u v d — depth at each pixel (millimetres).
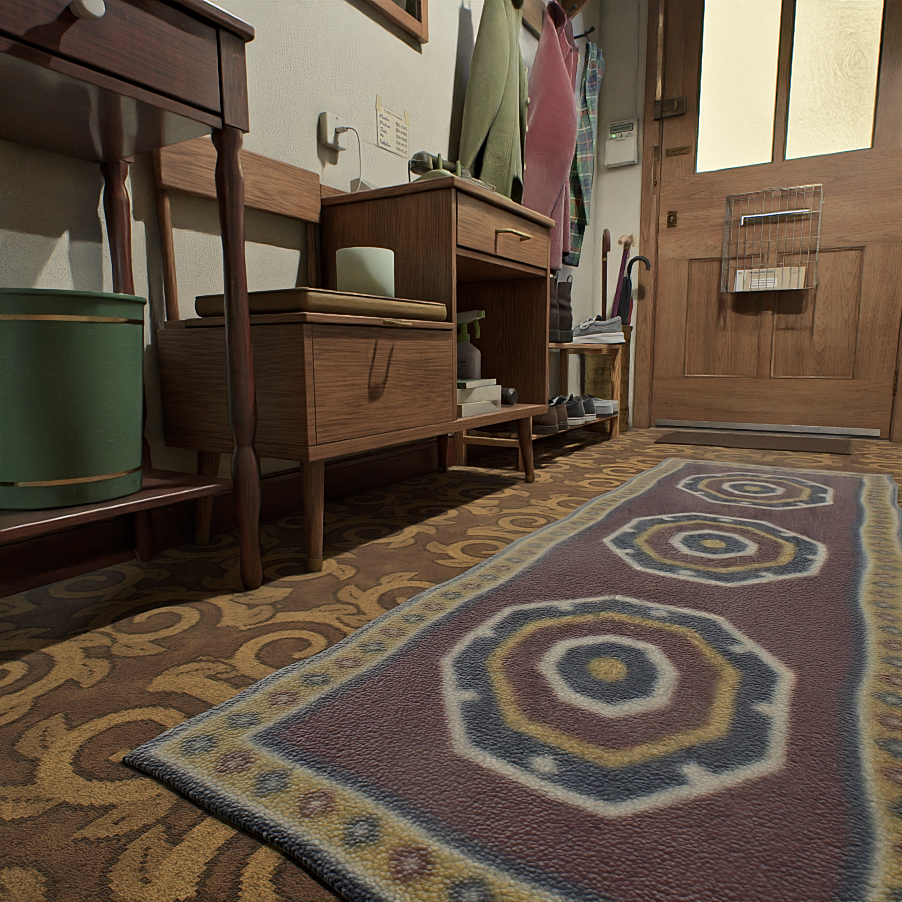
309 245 1431
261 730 603
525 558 1104
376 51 1605
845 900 412
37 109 785
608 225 3004
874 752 564
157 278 1144
